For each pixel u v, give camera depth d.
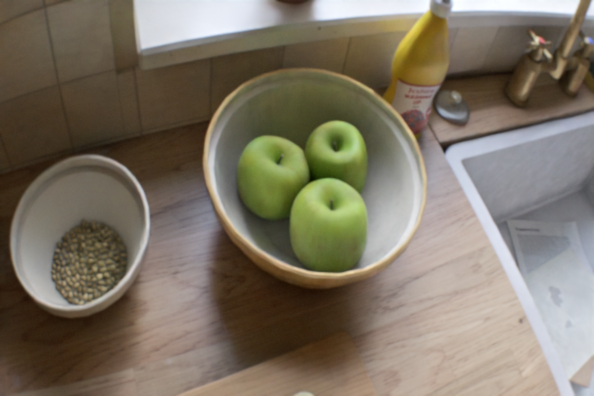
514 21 0.748
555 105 0.853
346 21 0.624
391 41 0.707
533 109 0.829
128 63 0.564
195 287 0.544
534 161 0.864
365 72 0.735
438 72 0.622
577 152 0.935
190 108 0.647
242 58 0.623
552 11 0.776
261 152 0.550
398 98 0.656
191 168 0.630
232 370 0.501
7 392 0.425
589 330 0.821
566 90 0.882
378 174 0.623
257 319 0.537
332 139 0.592
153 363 0.488
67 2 0.455
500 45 0.813
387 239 0.565
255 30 0.580
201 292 0.542
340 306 0.562
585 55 0.825
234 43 0.577
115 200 0.537
